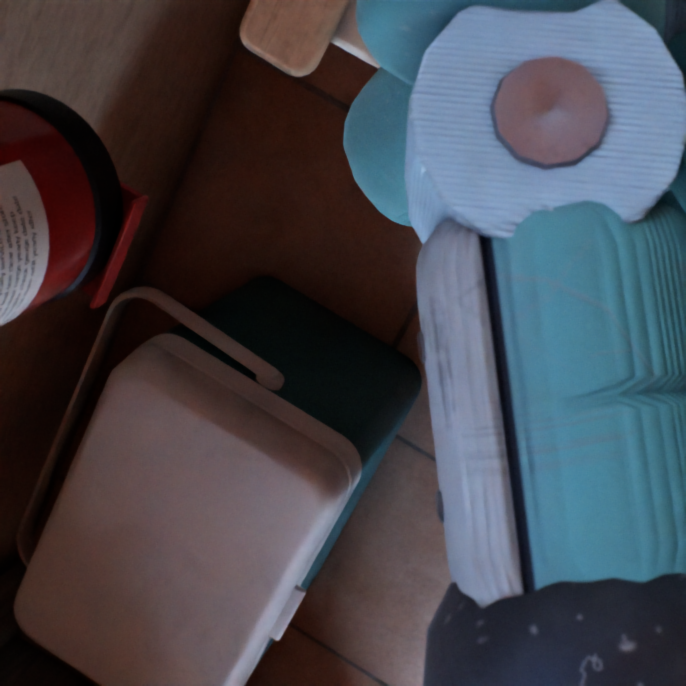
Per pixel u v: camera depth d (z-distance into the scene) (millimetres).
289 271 1466
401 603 1559
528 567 71
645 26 75
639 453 71
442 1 76
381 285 1434
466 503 73
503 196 74
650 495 70
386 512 1525
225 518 1191
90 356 1316
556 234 73
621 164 74
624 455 70
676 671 68
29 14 961
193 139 1454
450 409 74
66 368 1491
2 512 1569
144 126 1298
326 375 1316
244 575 1205
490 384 73
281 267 1468
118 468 1214
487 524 72
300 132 1408
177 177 1476
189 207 1483
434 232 77
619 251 73
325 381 1303
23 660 1592
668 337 73
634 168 74
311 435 1194
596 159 74
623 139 74
